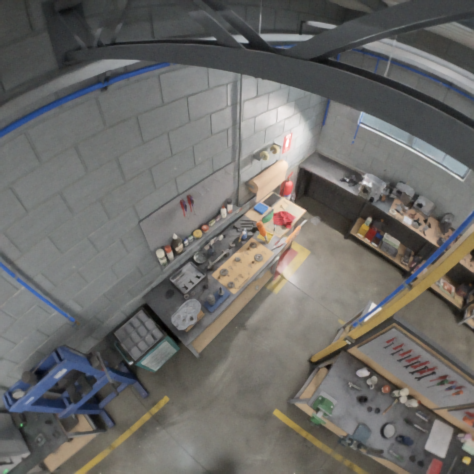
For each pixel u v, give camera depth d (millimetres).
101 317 1928
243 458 1956
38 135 856
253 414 2288
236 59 305
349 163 3575
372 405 1593
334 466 1824
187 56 360
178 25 1043
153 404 2317
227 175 2280
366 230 3800
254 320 3047
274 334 2922
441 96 1981
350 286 3352
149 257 2059
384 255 3503
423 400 1484
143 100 1207
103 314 1931
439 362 1131
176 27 1044
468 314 2699
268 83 1957
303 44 233
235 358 2724
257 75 302
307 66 246
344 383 1750
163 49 383
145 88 1168
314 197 4563
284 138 2789
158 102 1292
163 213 1874
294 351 2771
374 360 1673
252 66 297
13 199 896
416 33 1721
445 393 1205
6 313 1099
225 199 2496
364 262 3626
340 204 4206
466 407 1100
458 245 768
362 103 231
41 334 1417
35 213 1038
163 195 1792
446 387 1172
